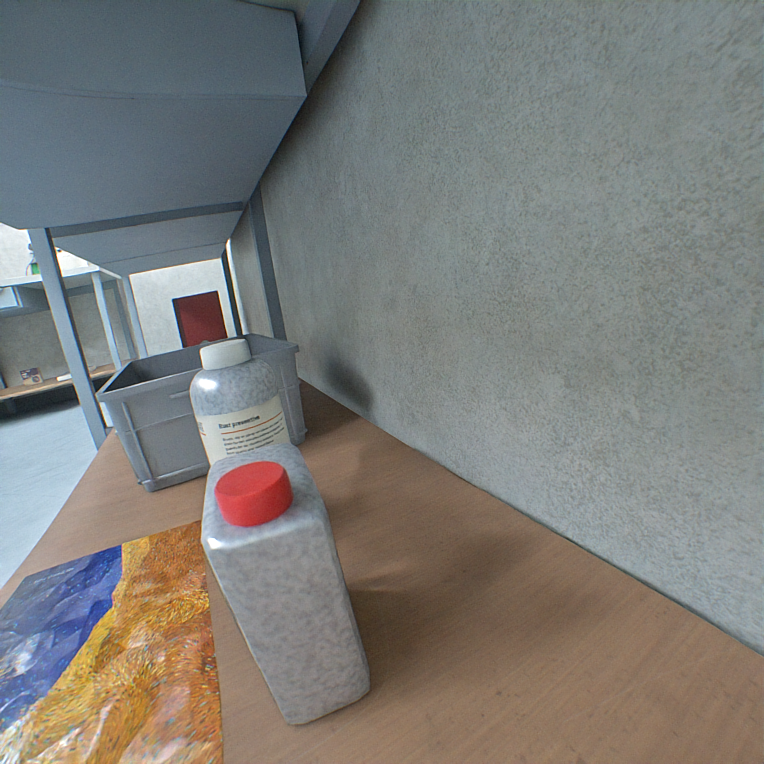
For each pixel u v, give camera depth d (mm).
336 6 370
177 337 2774
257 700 210
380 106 457
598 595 251
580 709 181
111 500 501
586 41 219
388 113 447
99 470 617
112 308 2507
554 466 359
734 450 207
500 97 294
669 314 227
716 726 167
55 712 215
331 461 553
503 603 264
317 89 610
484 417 444
